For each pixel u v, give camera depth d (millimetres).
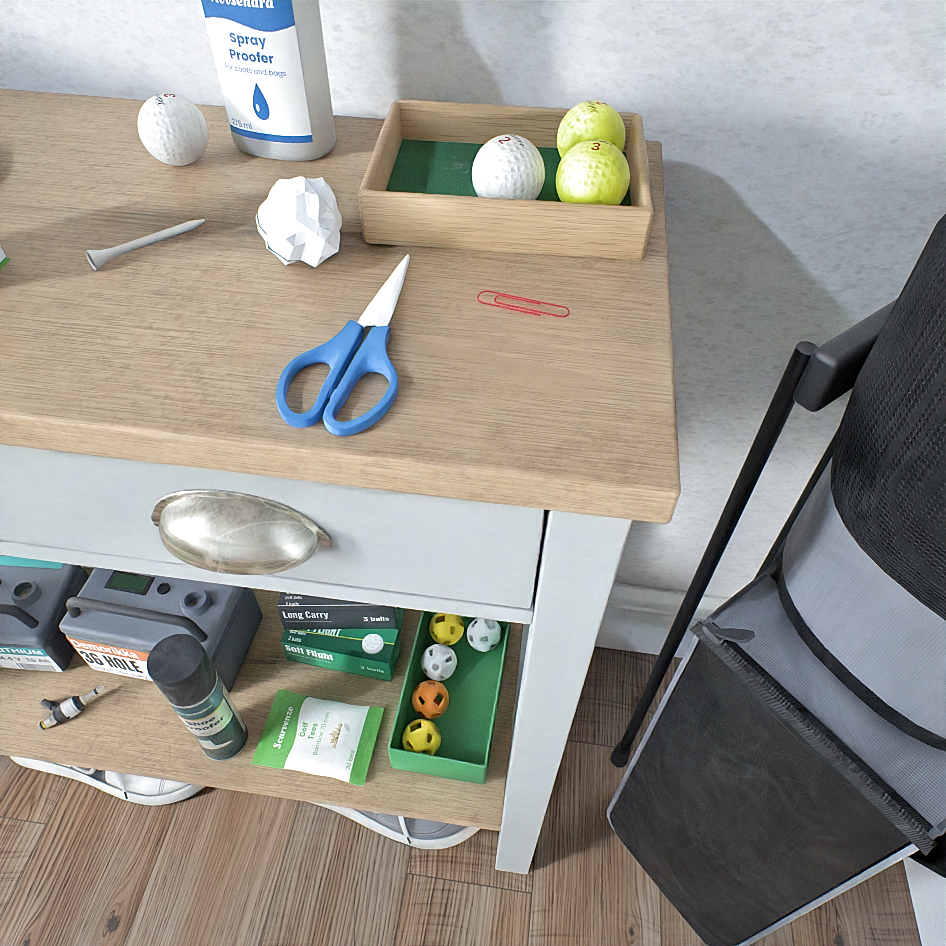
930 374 325
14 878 882
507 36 507
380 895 877
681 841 626
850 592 427
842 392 429
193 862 897
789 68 498
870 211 563
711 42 493
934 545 355
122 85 570
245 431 333
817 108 514
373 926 856
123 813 932
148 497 404
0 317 383
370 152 507
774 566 520
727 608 497
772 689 457
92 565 470
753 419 737
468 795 790
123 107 546
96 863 894
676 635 669
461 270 418
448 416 342
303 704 833
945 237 327
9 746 815
